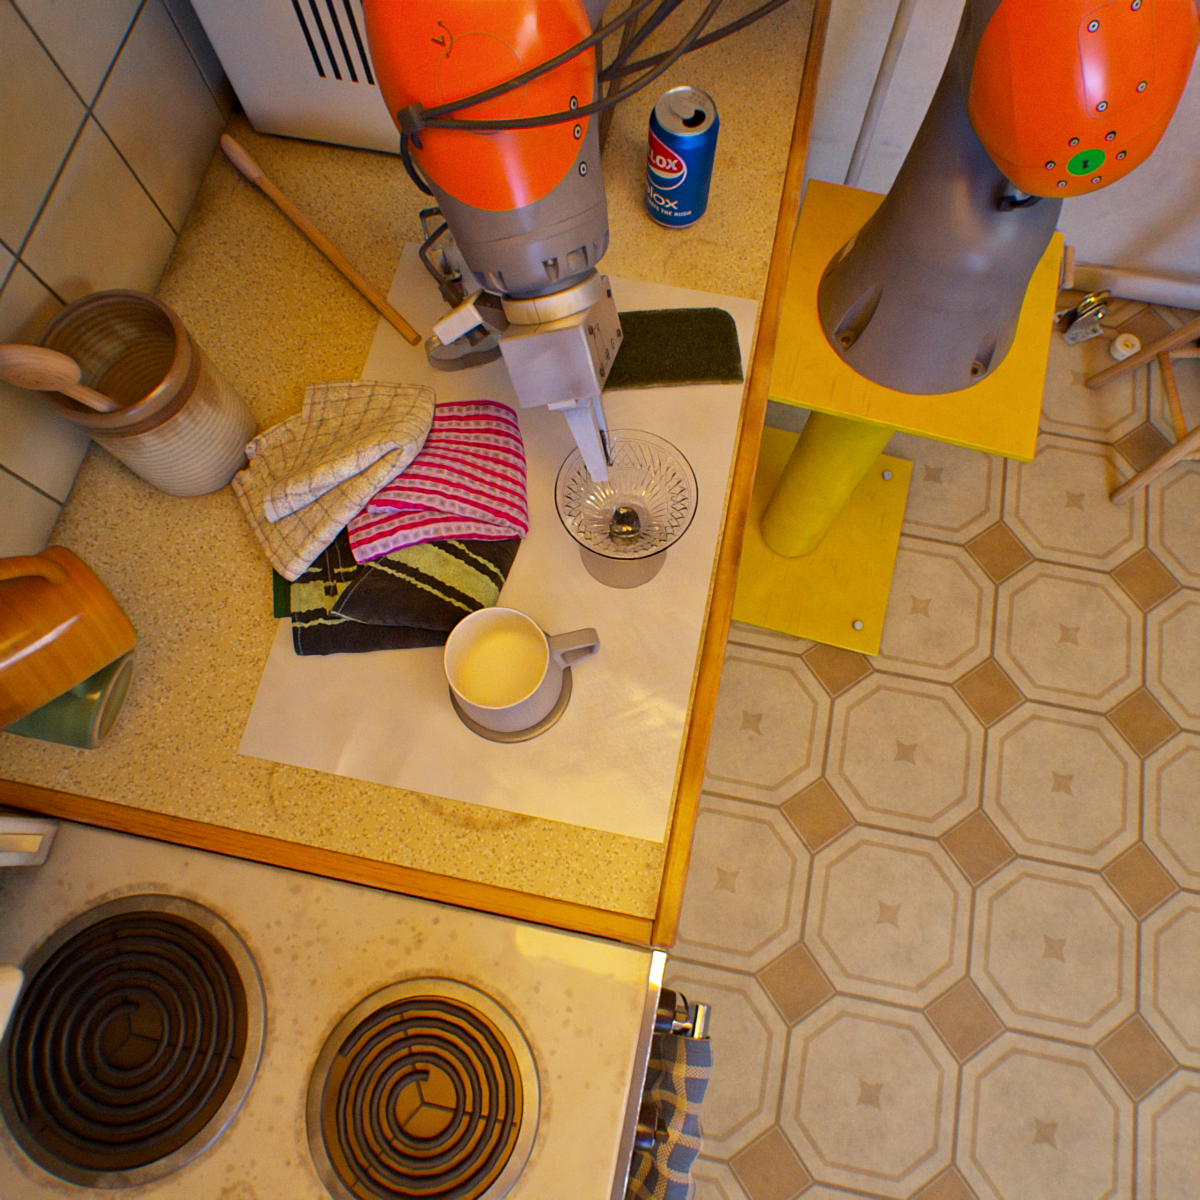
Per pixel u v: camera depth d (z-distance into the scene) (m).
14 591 0.457
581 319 0.542
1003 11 0.574
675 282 0.827
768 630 1.662
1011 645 1.651
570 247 0.519
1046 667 1.638
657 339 0.796
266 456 0.754
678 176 0.772
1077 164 0.631
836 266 0.981
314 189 0.862
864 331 0.945
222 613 0.730
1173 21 0.562
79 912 0.673
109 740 0.698
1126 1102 1.417
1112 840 1.542
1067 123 0.605
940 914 1.506
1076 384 1.821
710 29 0.924
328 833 0.675
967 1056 1.439
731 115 0.889
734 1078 1.431
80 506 0.760
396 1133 0.617
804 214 1.053
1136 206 1.660
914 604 1.676
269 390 0.794
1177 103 0.619
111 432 0.637
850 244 0.963
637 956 0.662
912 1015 1.458
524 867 0.667
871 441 1.210
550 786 0.685
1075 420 1.795
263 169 0.870
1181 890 1.516
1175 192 1.612
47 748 0.696
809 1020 1.456
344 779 0.688
